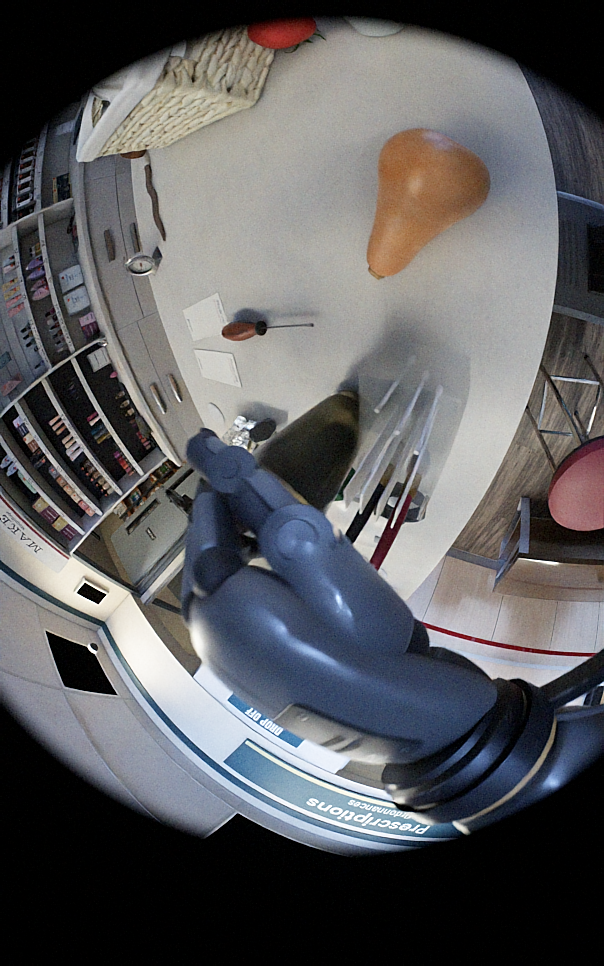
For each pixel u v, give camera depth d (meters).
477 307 0.140
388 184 0.078
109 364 1.154
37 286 0.435
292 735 0.696
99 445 1.212
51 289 0.511
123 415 1.351
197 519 0.074
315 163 0.111
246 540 0.132
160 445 1.475
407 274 0.152
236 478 0.076
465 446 0.219
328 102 0.057
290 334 0.250
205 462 0.081
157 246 0.251
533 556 0.840
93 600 1.089
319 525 0.065
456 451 0.229
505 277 0.113
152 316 1.039
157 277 0.302
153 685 0.833
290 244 0.178
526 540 0.929
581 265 0.296
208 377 0.400
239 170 0.132
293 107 0.065
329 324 0.219
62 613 0.775
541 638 0.924
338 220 0.145
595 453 0.298
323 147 0.097
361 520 0.188
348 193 0.124
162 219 0.210
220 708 0.814
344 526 0.425
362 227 0.142
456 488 0.258
